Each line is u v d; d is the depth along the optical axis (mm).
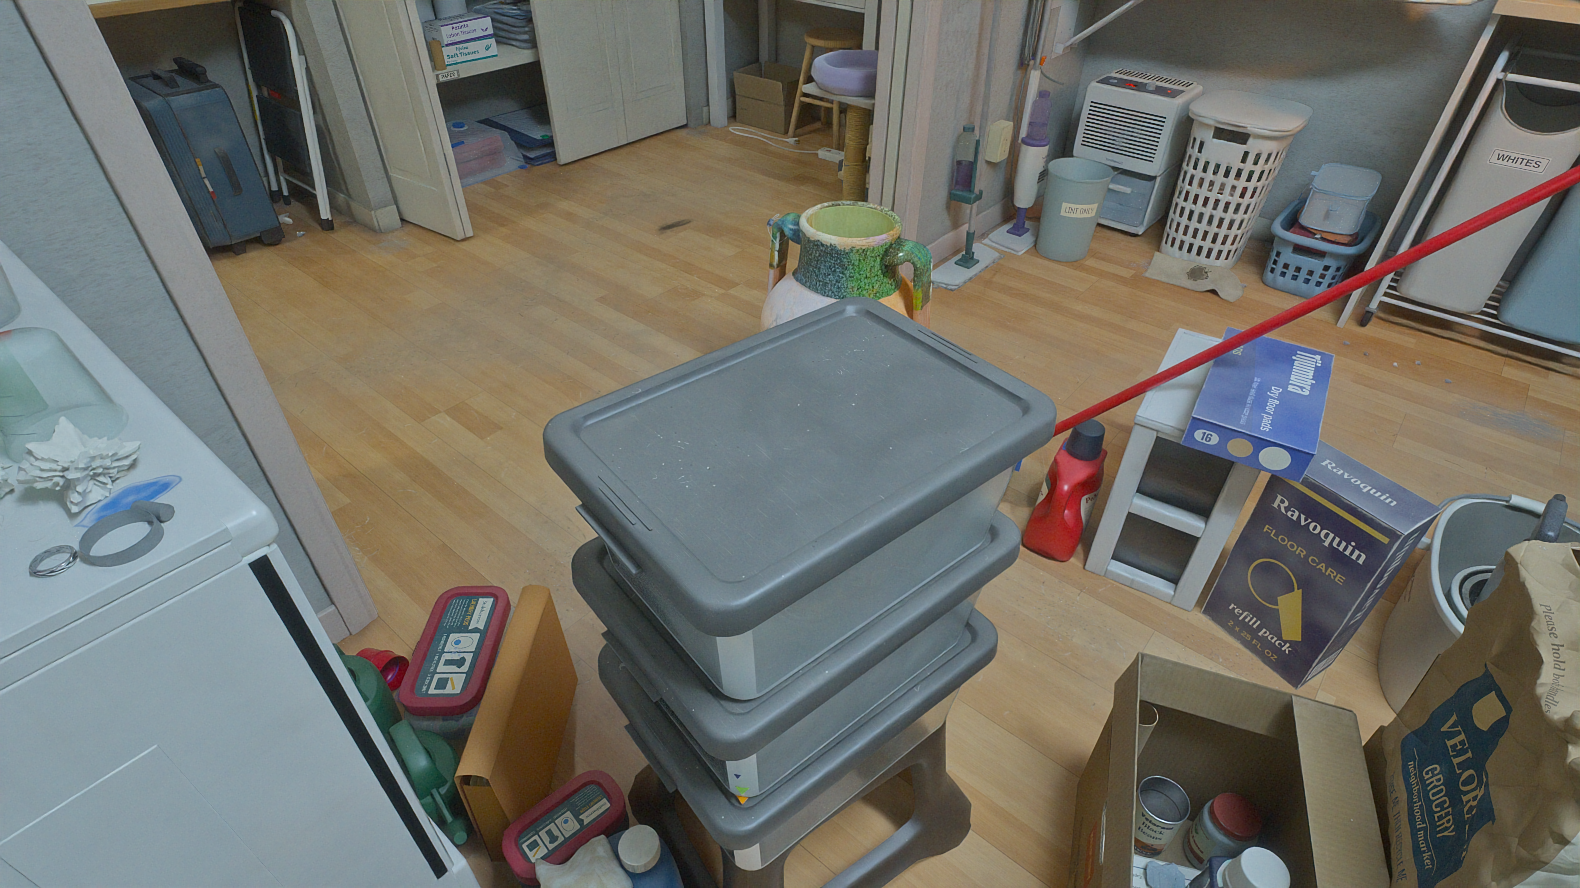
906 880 1234
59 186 981
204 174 2609
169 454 565
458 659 1334
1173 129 2772
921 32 2233
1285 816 1178
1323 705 1058
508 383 2241
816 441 754
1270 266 2708
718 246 2927
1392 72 2558
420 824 775
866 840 1280
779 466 726
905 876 1238
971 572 851
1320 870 896
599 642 1568
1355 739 1021
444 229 2915
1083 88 3181
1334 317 2588
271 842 645
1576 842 659
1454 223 2309
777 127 3876
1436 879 810
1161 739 1215
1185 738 1196
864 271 1636
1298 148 2817
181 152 2548
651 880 1013
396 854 766
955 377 840
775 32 3962
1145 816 1211
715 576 623
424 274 2730
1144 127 2806
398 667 1500
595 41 3373
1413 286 2448
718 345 2408
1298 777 1165
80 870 531
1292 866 1119
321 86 2713
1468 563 1602
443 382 2240
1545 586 773
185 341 1155
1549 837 670
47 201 978
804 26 3865
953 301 2635
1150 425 1467
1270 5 2676
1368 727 1448
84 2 931
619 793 1182
